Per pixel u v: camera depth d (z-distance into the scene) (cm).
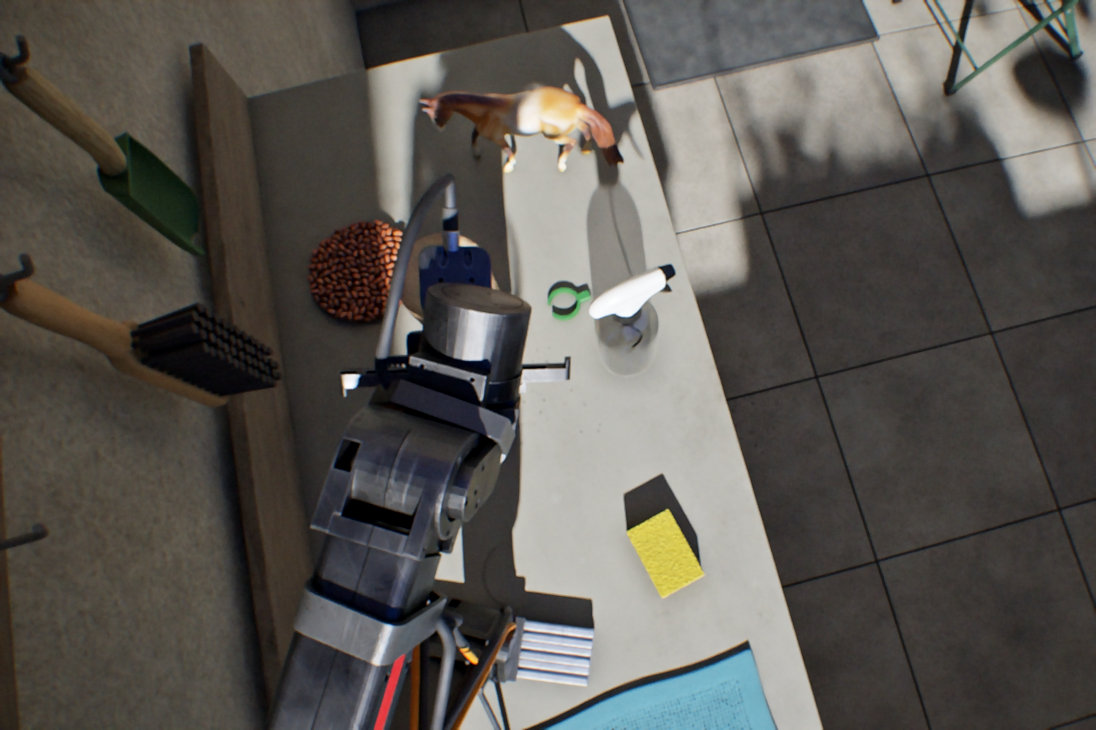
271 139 92.6
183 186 68.1
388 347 38.5
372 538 33.8
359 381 49.9
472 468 35.7
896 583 163.8
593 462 82.1
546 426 83.2
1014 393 174.6
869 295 180.5
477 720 75.6
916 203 186.6
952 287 180.9
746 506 80.8
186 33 88.1
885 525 166.9
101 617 50.3
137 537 56.6
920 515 167.4
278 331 85.8
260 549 69.2
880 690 158.2
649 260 88.0
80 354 55.1
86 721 46.3
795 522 167.2
